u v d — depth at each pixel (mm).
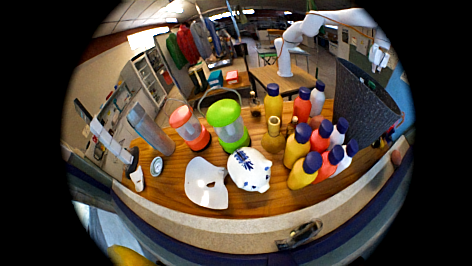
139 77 1407
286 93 637
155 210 240
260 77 767
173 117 303
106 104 809
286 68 670
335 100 262
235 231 191
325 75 1810
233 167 258
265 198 279
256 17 7659
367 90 81
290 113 421
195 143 368
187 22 3637
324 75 1812
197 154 410
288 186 271
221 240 179
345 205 134
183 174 374
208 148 414
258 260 111
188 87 1790
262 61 2566
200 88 1710
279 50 568
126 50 858
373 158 175
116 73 881
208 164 365
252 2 2254
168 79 1371
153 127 331
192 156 410
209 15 3590
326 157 184
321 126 196
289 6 2142
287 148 247
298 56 2633
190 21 3695
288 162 277
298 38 411
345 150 169
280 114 353
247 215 260
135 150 519
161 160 404
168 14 1209
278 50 575
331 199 168
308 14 145
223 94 1935
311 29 222
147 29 1160
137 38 1027
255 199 284
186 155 419
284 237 155
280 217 191
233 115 254
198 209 292
